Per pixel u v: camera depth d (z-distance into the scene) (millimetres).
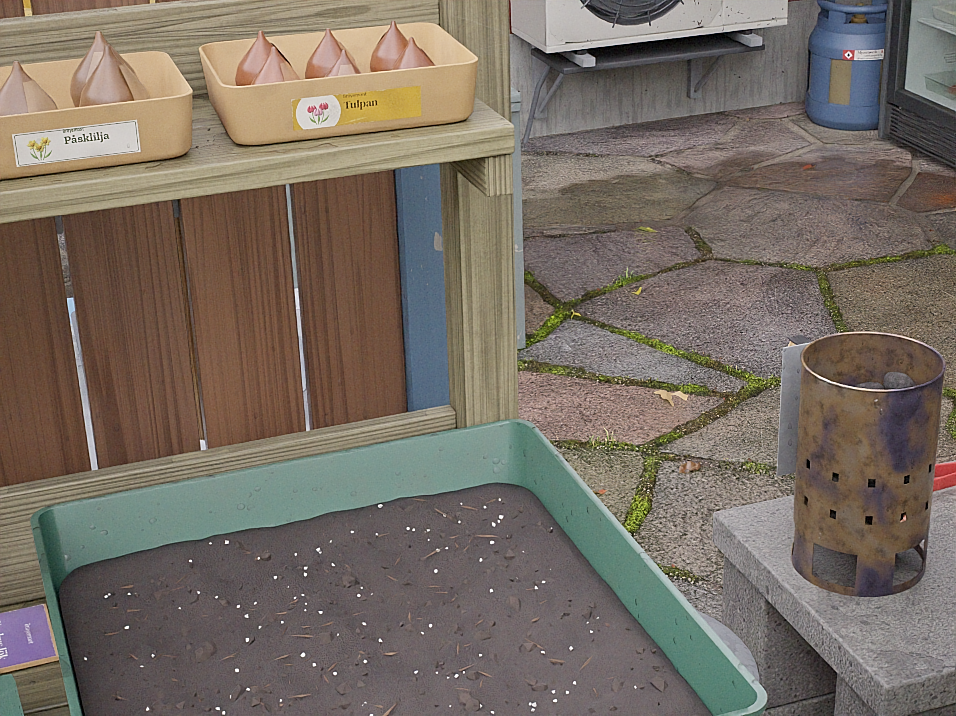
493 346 1291
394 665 1066
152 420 1428
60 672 1185
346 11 1173
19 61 1110
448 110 1076
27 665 1188
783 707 2179
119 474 1253
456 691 1025
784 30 5383
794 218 4449
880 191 4630
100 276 1362
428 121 1077
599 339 3755
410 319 1458
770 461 3201
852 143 5044
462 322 1275
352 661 1065
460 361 1298
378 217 1426
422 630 1096
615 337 3763
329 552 1191
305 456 1301
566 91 5203
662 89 5315
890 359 2008
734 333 3765
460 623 1103
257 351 1437
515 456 1272
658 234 4371
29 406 1385
